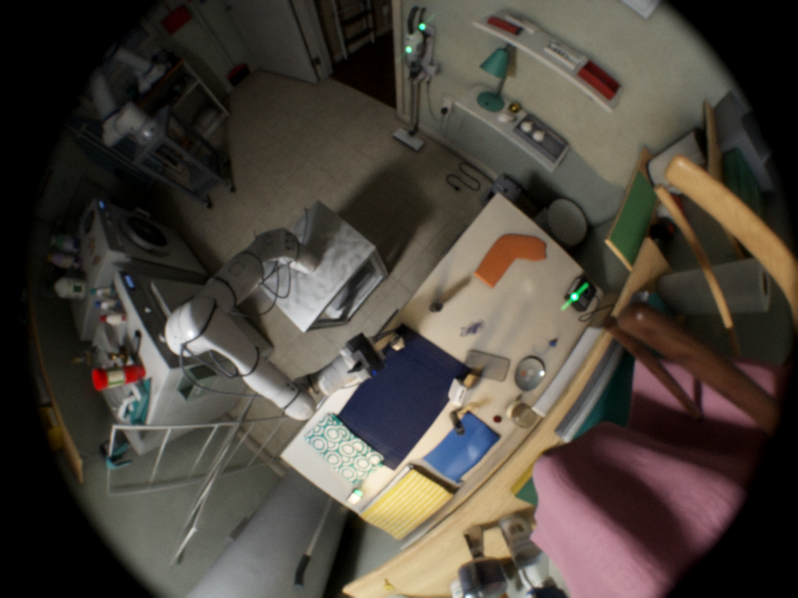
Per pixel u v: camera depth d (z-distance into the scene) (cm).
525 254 84.2
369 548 88.3
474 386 81.9
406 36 87.5
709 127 28.8
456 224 177.7
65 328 68.2
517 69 86.0
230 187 172.1
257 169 181.0
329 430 78.6
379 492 78.4
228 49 142.4
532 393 81.7
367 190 179.3
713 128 28.3
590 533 12.9
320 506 99.3
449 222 177.8
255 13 105.0
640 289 44.0
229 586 35.6
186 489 85.2
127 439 74.3
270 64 176.3
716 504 5.4
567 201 132.2
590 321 83.5
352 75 188.5
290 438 166.4
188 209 178.8
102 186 119.9
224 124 185.4
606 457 18.5
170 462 90.3
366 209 178.2
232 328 39.2
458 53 96.6
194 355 33.5
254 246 63.2
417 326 83.2
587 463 19.3
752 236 7.7
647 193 66.1
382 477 79.3
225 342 36.6
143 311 80.1
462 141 164.9
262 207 178.4
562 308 83.8
